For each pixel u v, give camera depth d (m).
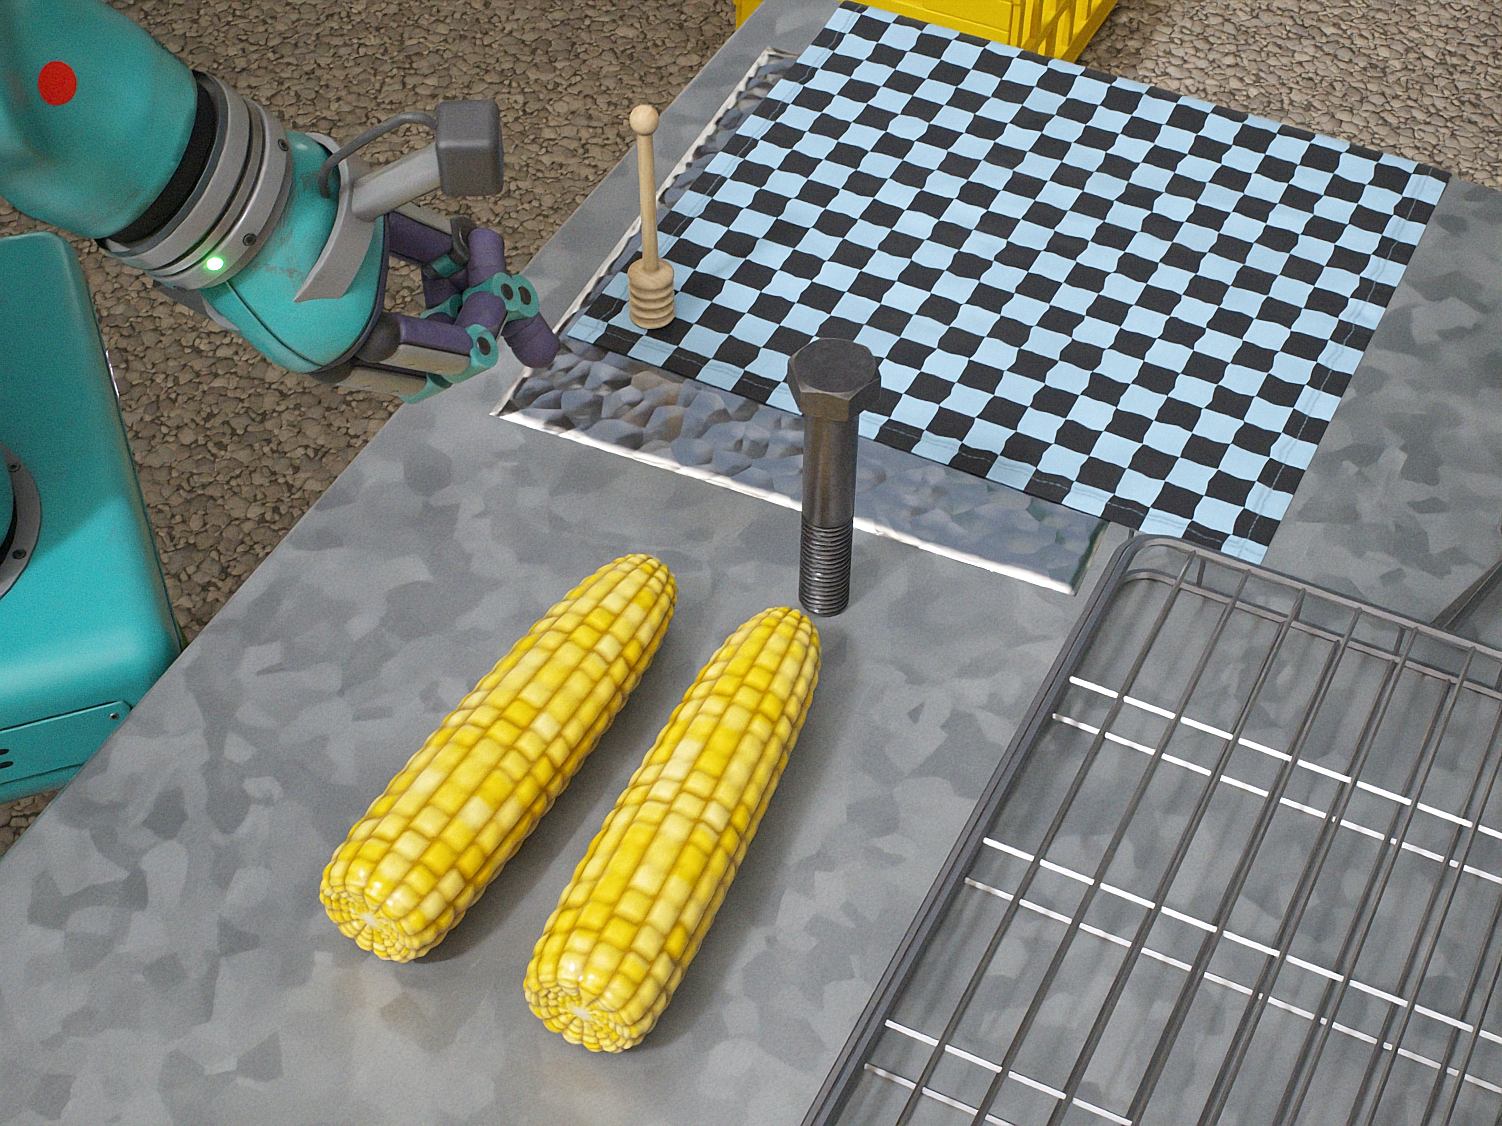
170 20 2.522
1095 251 1.088
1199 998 0.810
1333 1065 0.792
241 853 0.848
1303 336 1.048
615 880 0.783
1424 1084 0.787
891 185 1.120
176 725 0.888
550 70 2.463
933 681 0.908
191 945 0.820
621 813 0.808
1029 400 1.017
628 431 1.002
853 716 0.895
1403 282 1.077
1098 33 2.521
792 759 0.881
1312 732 0.892
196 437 2.074
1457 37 2.527
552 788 0.836
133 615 0.957
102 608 0.959
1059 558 0.953
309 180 0.695
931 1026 0.801
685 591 0.939
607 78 2.454
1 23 0.604
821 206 1.108
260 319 0.697
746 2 2.359
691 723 0.835
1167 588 0.943
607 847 0.797
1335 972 0.813
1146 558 0.954
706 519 0.967
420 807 0.804
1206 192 1.119
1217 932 0.793
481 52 2.484
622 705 0.875
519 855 0.849
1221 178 1.127
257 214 0.676
